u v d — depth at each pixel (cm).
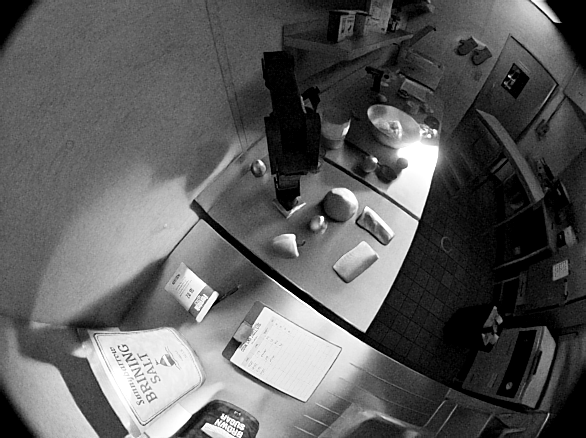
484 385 54.1
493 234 151.3
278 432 36.0
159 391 25.0
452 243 150.8
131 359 25.6
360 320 52.5
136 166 35.4
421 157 80.4
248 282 58.5
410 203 69.3
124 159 31.5
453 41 98.6
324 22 49.4
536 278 61.7
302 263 60.9
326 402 41.1
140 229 45.8
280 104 27.3
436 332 117.2
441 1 64.7
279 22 38.4
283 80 29.3
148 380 25.1
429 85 139.8
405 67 142.5
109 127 24.3
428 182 73.9
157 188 44.8
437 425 42.0
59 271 23.0
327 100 95.7
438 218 162.9
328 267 60.1
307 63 55.5
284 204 65.0
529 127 84.3
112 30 11.7
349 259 59.6
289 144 31.5
